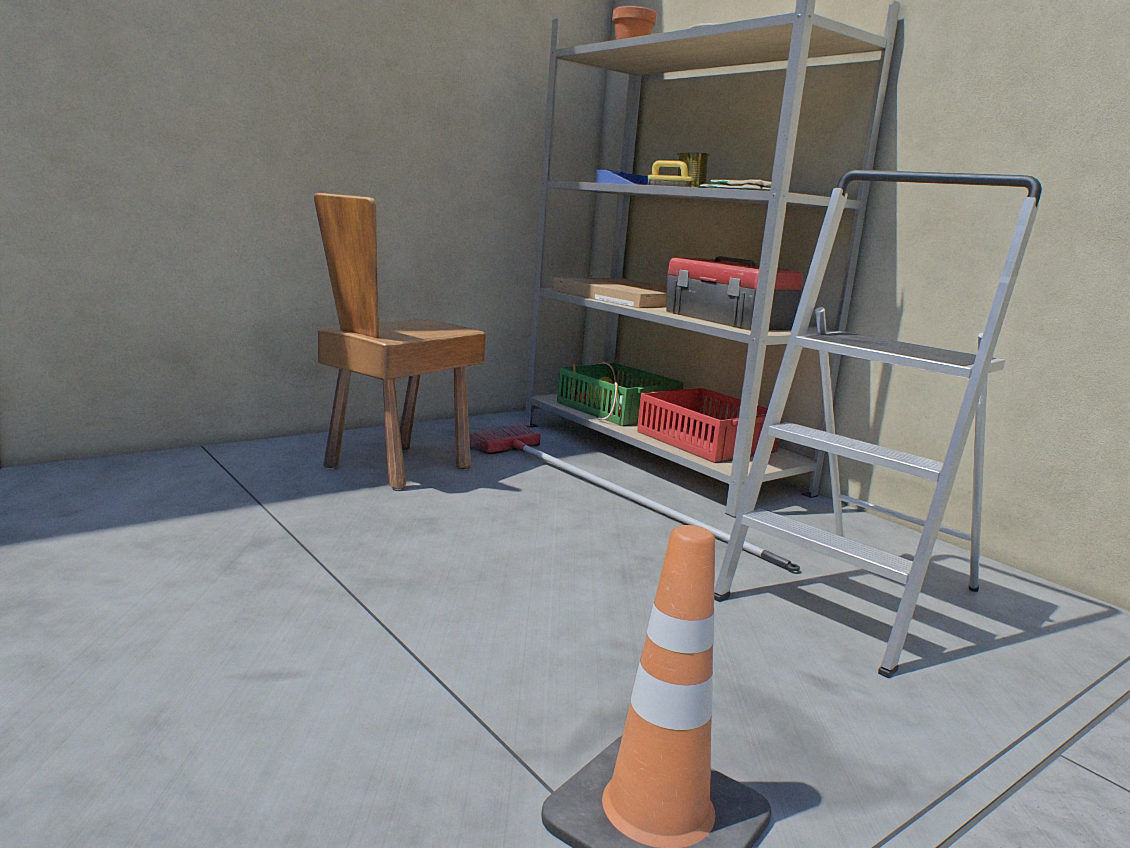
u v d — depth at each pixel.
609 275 3.452
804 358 2.725
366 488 2.455
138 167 2.406
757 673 1.626
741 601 1.926
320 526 2.156
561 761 1.323
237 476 2.467
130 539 1.990
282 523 2.155
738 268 2.449
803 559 2.195
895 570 1.658
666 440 2.742
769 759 1.369
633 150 3.234
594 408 3.025
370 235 2.220
